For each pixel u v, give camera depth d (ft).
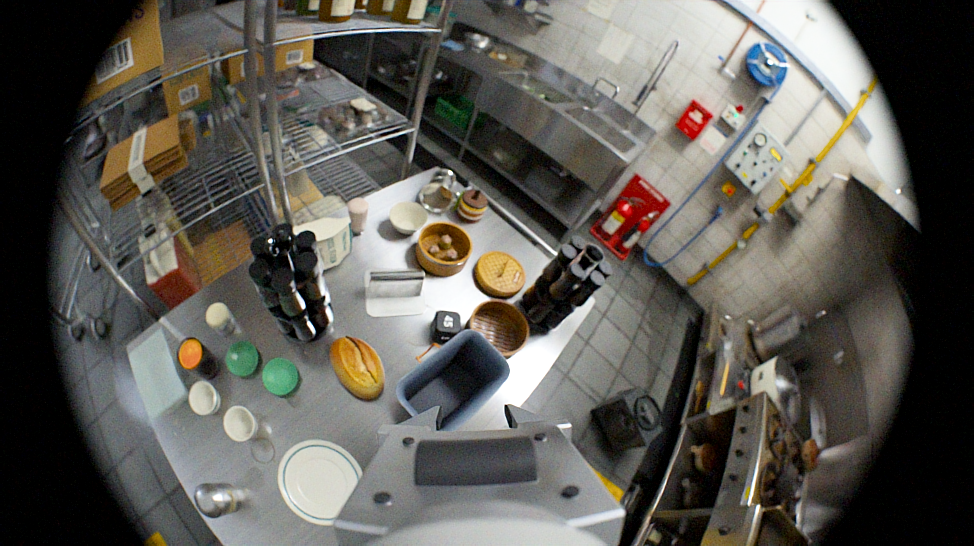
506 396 2.232
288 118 3.859
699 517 2.661
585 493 0.259
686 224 7.072
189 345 1.339
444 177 3.056
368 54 8.157
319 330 1.999
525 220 7.699
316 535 1.203
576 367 5.630
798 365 4.787
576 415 5.015
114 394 2.088
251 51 1.115
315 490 1.386
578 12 5.736
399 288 2.476
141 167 1.274
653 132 6.402
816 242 4.479
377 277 2.187
